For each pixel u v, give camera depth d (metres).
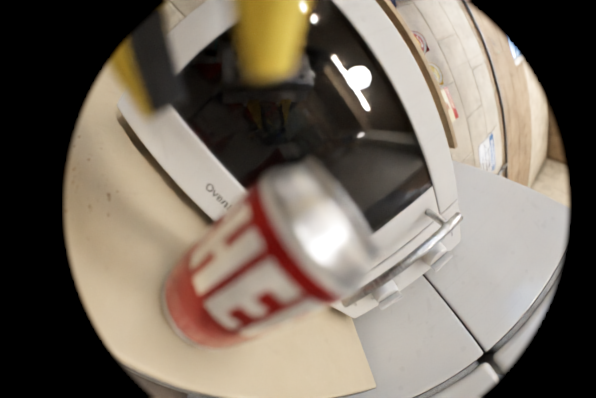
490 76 0.486
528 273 0.139
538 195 0.183
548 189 0.851
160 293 0.069
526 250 0.163
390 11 0.229
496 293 0.170
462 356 0.142
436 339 0.194
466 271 0.241
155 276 0.072
